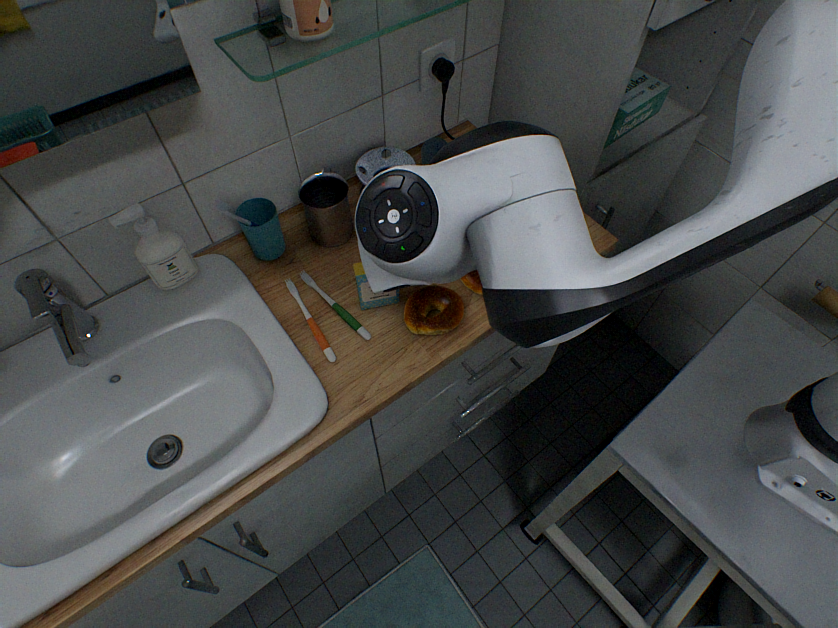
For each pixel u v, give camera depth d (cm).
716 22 106.5
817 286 116.4
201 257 92.7
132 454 87.1
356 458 96.0
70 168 71.8
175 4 65.9
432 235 36.7
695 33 111.0
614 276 37.2
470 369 94.5
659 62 120.9
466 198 37.3
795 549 73.2
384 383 81.9
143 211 76.4
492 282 40.4
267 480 73.5
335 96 91.2
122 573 66.8
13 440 78.1
